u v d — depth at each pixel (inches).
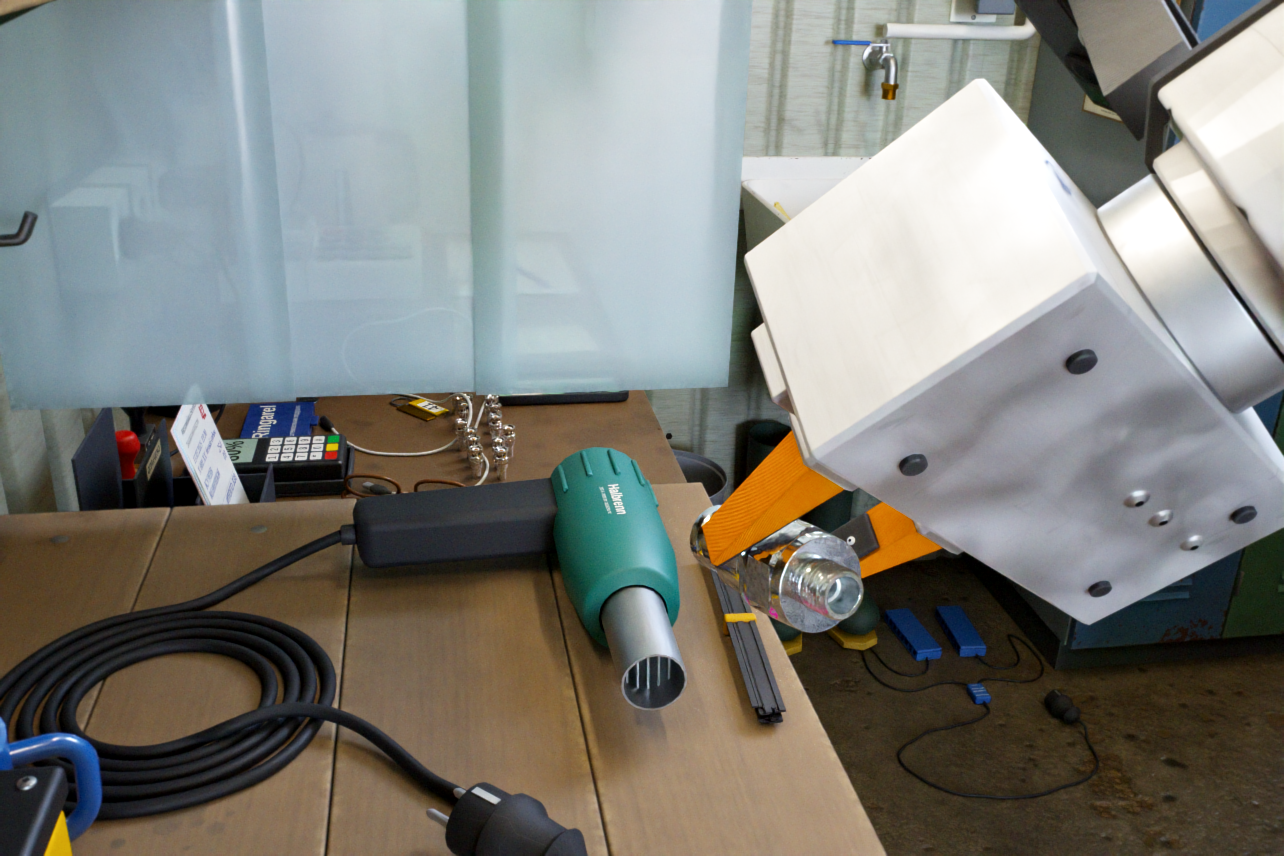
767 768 25.87
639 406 57.99
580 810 24.47
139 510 35.67
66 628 29.86
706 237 91.22
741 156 88.42
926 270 9.88
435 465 51.16
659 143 87.45
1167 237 10.33
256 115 70.36
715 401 96.23
